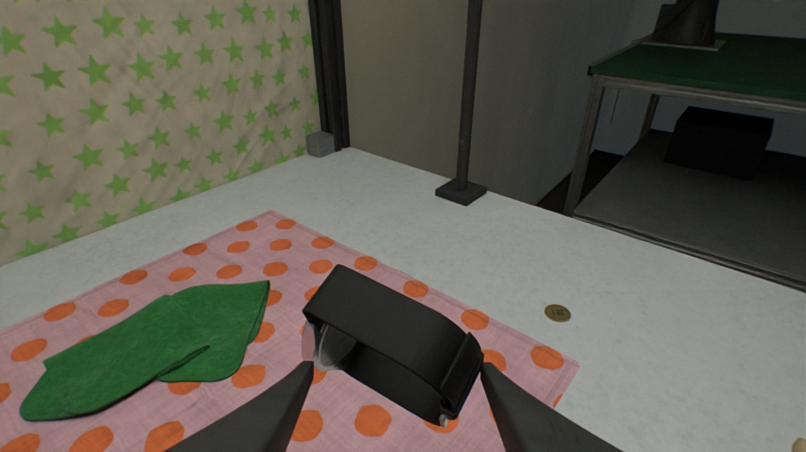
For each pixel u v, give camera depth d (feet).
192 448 0.322
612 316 1.494
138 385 1.206
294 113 2.589
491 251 1.830
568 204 6.215
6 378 1.262
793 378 1.272
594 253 1.819
